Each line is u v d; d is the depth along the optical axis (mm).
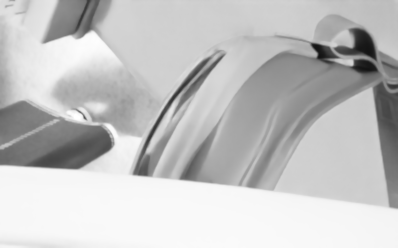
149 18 446
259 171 181
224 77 178
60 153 451
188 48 433
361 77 193
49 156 446
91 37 489
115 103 496
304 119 184
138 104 481
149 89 468
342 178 391
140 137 491
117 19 466
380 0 341
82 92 516
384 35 345
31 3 453
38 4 449
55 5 440
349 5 352
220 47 204
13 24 543
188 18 425
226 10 404
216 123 177
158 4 437
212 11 410
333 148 388
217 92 178
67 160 451
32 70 548
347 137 380
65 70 521
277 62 184
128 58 471
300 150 404
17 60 556
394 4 337
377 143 369
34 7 453
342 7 355
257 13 391
